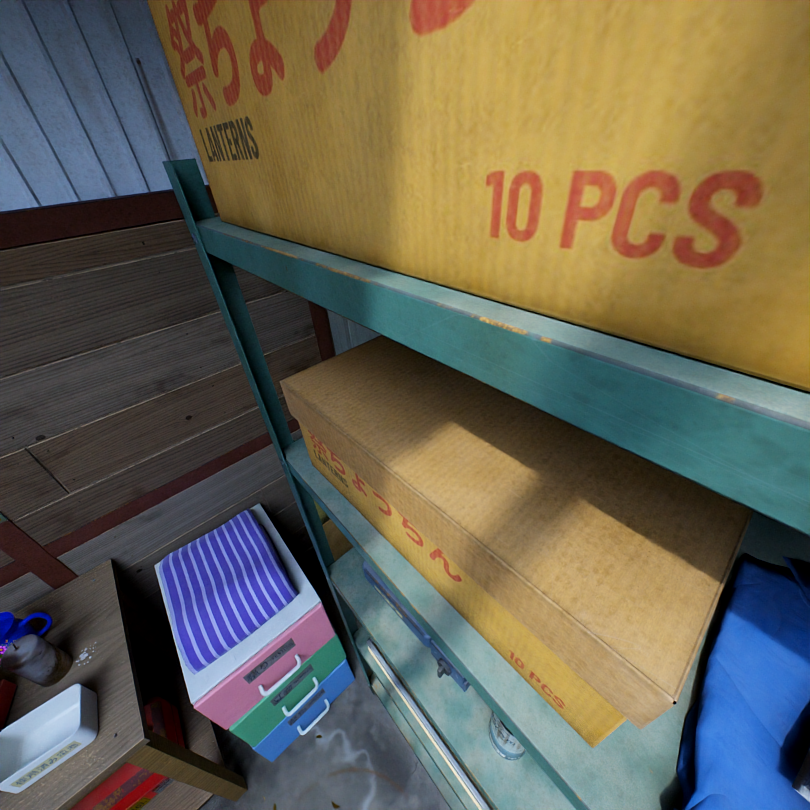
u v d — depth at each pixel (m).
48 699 0.854
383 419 0.430
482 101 0.123
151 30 0.804
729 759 0.287
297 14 0.172
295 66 0.189
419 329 0.181
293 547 1.723
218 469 1.276
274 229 0.302
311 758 1.327
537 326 0.136
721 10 0.076
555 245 0.125
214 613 0.999
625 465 0.345
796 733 0.307
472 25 0.115
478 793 0.849
